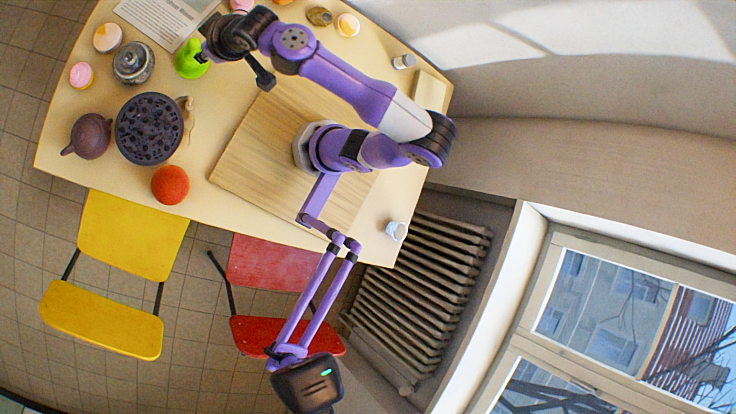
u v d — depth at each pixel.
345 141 0.576
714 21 0.162
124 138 0.454
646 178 0.620
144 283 1.207
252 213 0.715
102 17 0.408
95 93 0.453
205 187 0.641
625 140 0.698
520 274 1.083
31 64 0.671
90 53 0.419
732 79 0.214
